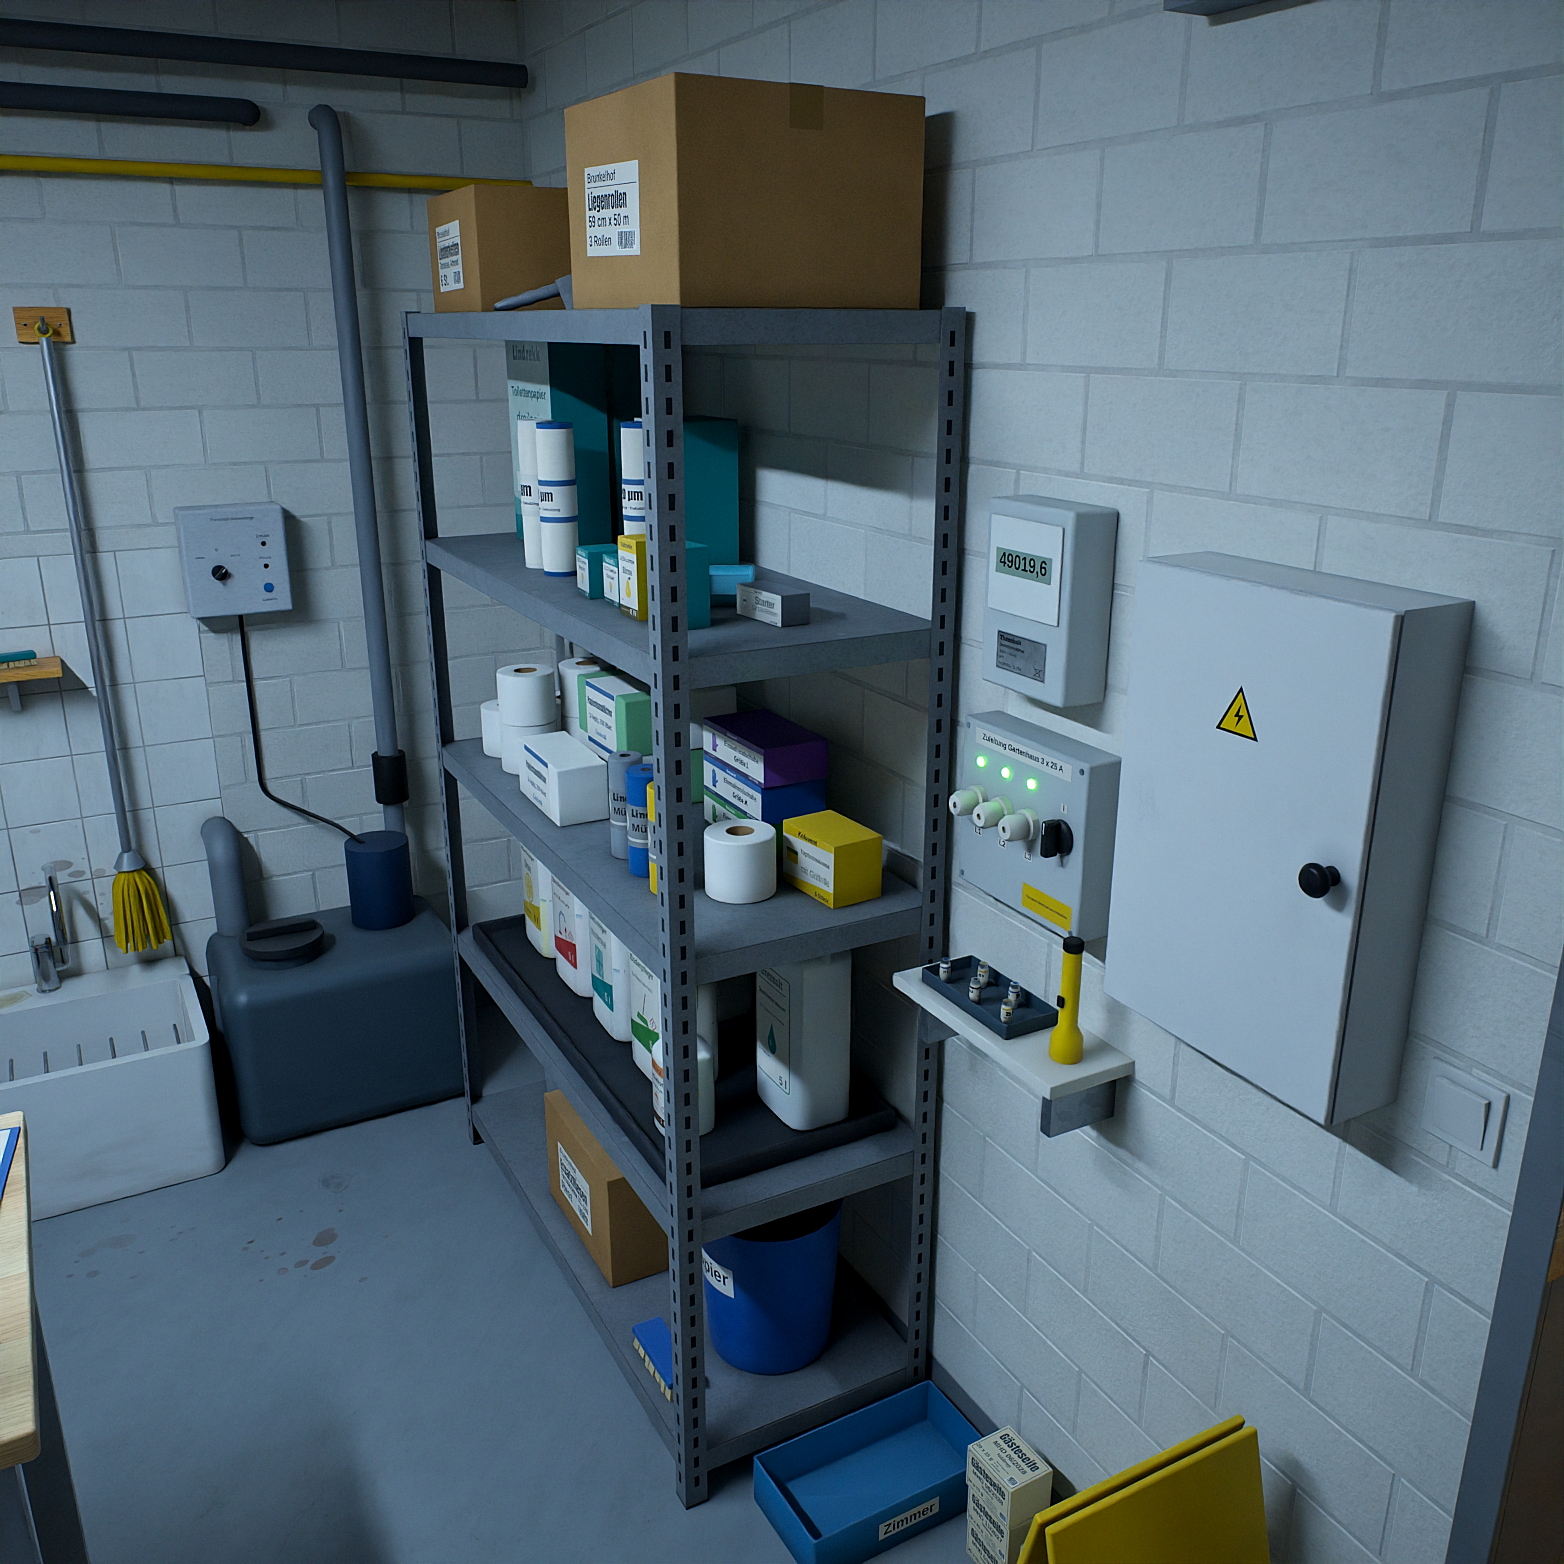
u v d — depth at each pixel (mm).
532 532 2394
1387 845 1294
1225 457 1492
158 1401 2399
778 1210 2102
